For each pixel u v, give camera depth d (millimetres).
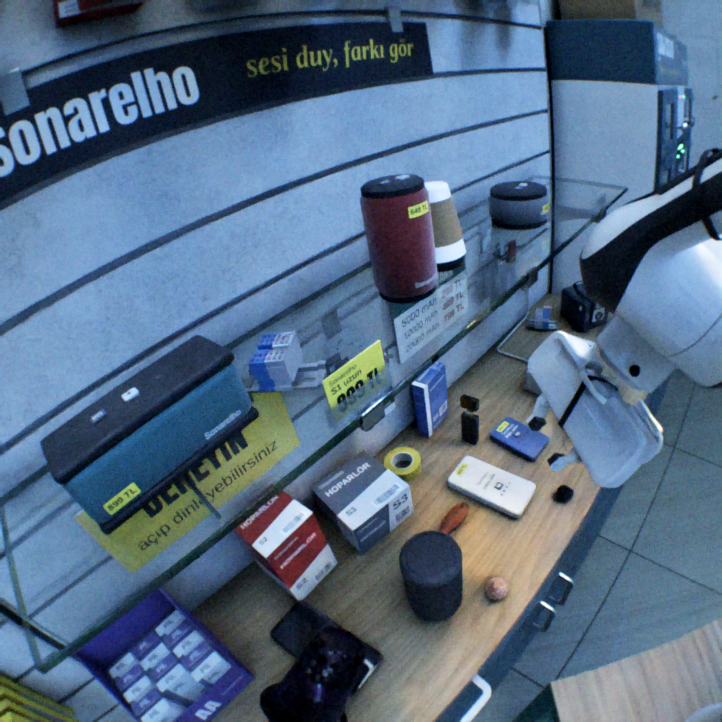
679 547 1254
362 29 446
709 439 1586
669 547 1268
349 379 331
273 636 520
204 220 421
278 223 478
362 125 511
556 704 411
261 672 486
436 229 499
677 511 1371
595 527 1037
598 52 714
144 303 396
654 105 701
